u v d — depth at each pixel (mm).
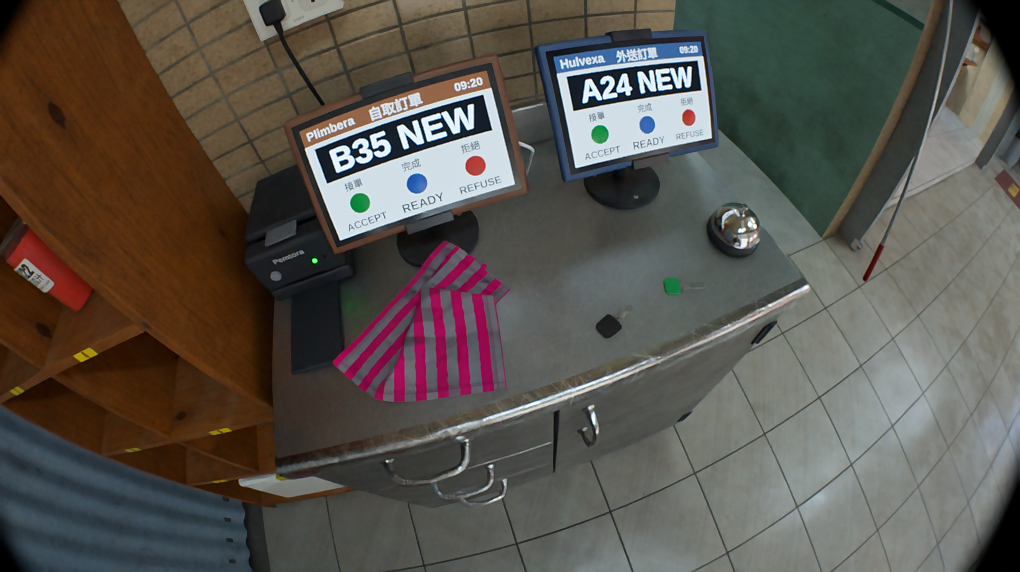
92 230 249
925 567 577
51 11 148
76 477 486
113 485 592
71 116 213
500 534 1051
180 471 767
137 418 472
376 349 486
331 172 415
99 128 260
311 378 473
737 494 992
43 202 182
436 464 559
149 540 618
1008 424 675
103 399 405
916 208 1497
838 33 942
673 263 503
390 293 534
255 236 483
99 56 244
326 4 384
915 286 1235
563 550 998
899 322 1165
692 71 435
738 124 1824
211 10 345
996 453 648
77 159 228
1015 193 1394
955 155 1748
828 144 1259
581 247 537
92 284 249
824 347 1200
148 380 533
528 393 431
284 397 461
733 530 929
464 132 427
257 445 826
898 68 750
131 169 319
